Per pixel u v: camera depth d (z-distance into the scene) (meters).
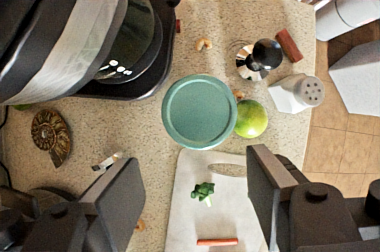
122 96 0.303
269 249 0.053
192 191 0.328
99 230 0.051
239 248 0.364
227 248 0.365
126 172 0.074
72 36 0.074
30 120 0.349
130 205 0.072
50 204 0.289
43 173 0.362
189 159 0.344
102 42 0.101
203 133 0.196
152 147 0.351
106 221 0.053
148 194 0.362
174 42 0.316
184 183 0.349
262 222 0.061
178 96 0.192
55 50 0.069
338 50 1.185
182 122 0.195
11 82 0.060
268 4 0.318
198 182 0.348
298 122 0.342
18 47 0.052
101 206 0.052
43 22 0.054
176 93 0.192
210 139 0.197
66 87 0.101
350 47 1.178
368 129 1.248
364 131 1.250
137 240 0.375
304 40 0.324
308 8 0.316
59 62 0.077
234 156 0.342
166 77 0.307
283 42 0.310
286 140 0.347
